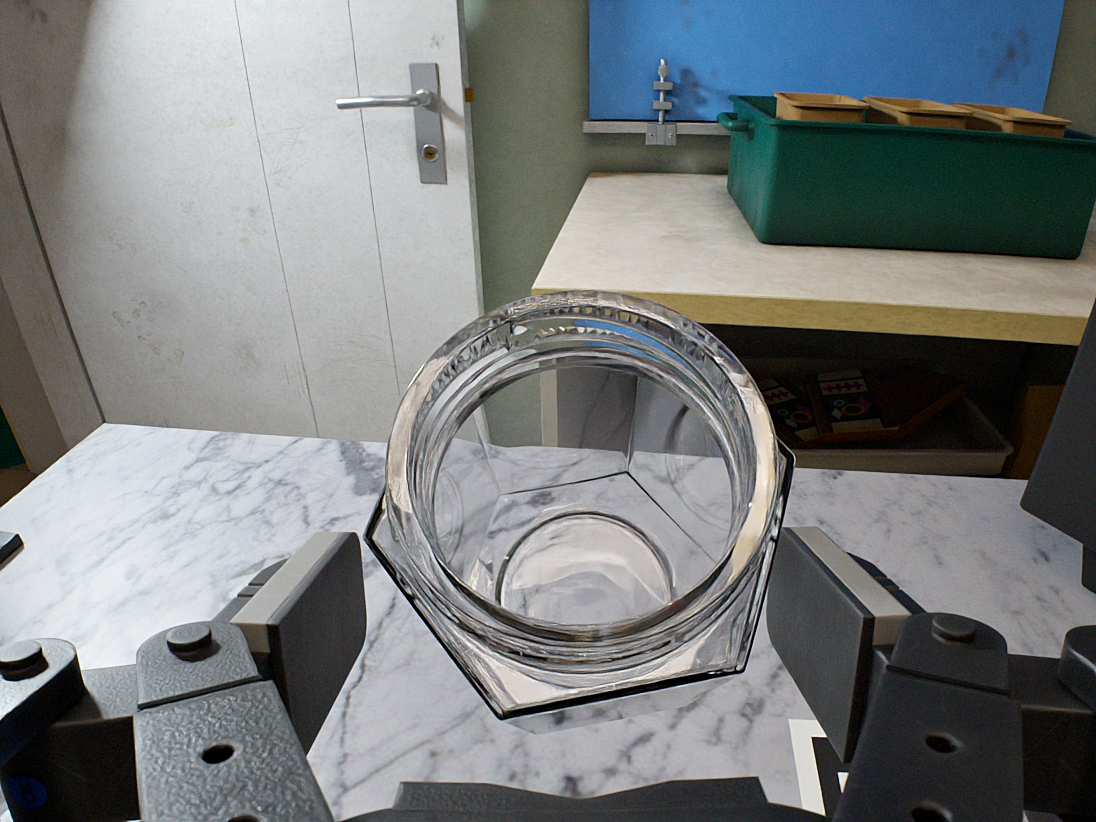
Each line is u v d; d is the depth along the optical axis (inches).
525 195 48.17
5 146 46.73
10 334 62.00
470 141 41.80
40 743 2.59
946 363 48.67
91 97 42.59
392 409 51.75
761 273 27.23
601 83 42.39
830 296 24.93
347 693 16.85
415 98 37.84
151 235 47.34
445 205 43.08
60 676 2.67
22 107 43.58
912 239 29.66
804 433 38.05
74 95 42.66
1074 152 26.77
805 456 34.99
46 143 44.77
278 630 3.25
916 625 3.03
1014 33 36.72
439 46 38.21
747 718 15.95
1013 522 21.75
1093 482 17.23
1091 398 16.77
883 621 3.22
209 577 20.53
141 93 42.02
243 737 2.02
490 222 49.56
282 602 3.48
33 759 2.59
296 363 51.01
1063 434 17.72
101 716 2.68
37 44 41.10
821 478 24.36
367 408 52.07
